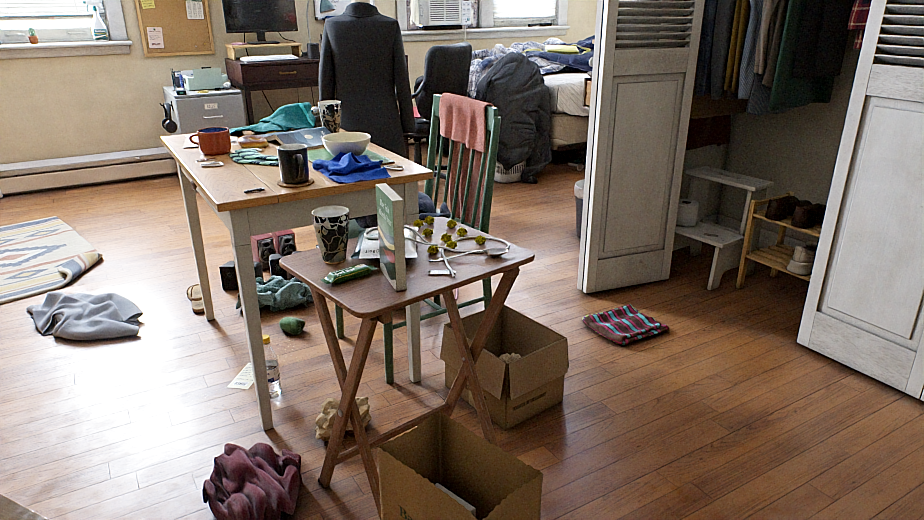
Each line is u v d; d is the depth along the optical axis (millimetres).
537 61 4683
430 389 2203
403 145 3650
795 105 2714
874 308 2197
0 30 4009
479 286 2965
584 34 6224
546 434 1982
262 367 1915
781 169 3208
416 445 1451
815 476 1812
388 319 1323
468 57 4042
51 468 1840
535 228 3681
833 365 2346
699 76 2880
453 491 1538
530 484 1281
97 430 1998
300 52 4648
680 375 2285
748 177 2981
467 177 2329
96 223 3752
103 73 4311
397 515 1395
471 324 2204
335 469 1837
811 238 3146
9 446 1928
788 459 1878
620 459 1877
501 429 2004
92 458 1879
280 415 2069
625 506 1707
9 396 2164
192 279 3033
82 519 1663
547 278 3047
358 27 3346
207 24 4522
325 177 1884
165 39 4420
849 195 2199
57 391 2191
